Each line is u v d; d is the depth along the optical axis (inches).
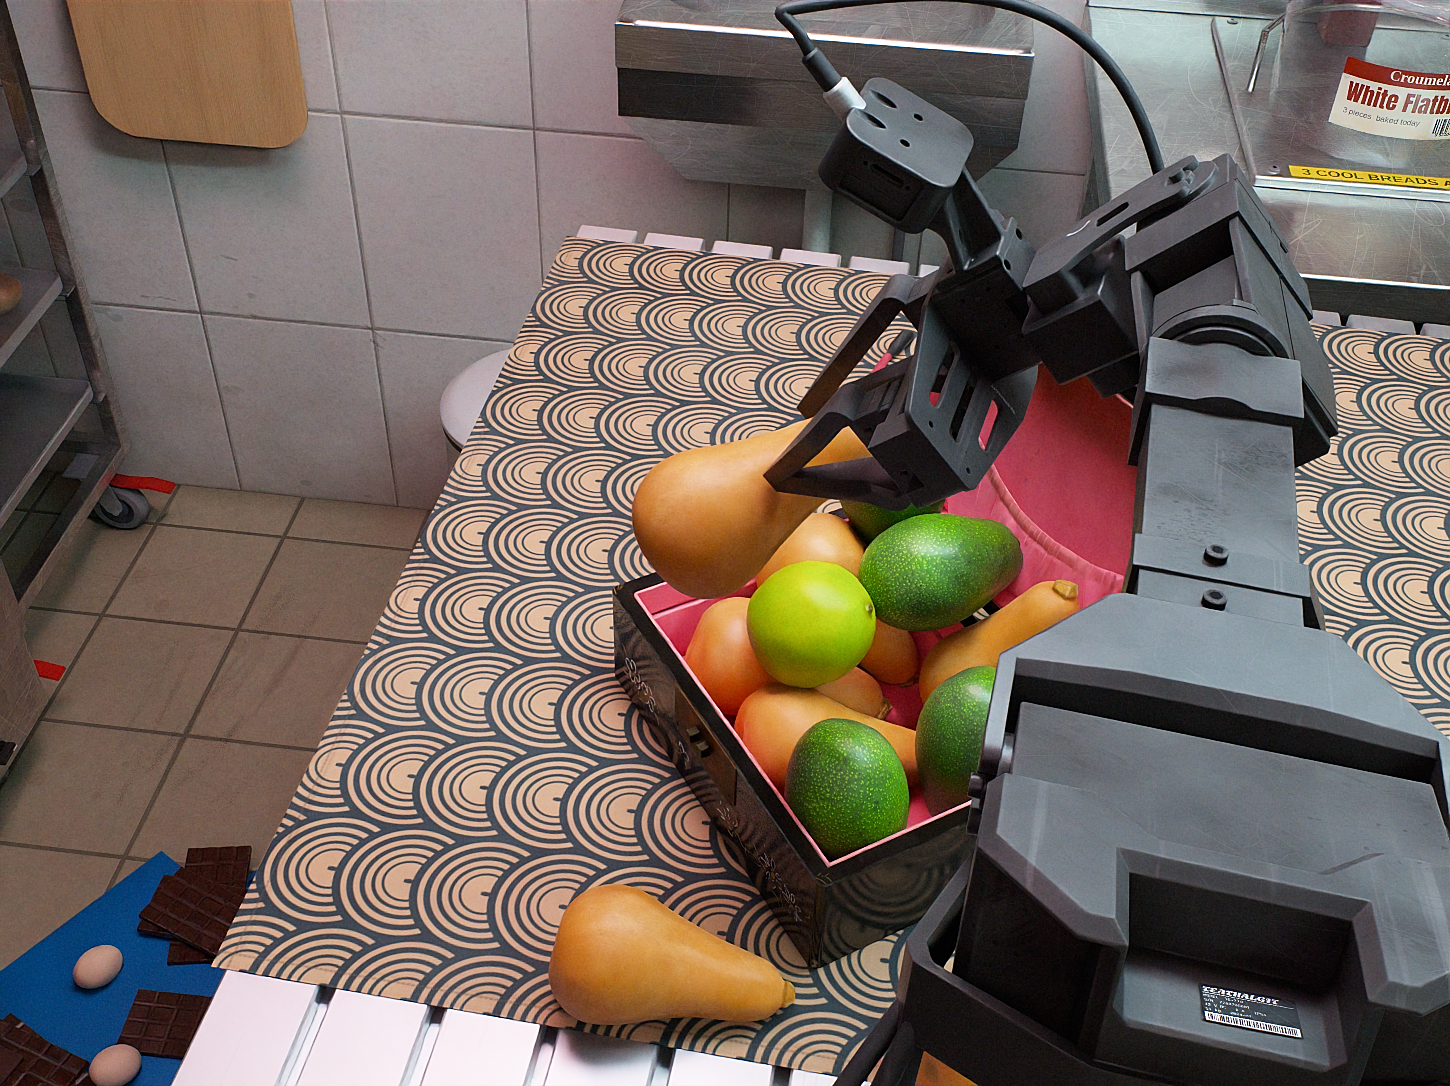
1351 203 58.25
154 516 95.75
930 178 22.69
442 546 41.82
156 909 73.18
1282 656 14.51
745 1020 31.06
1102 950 11.12
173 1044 68.79
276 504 96.86
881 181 23.01
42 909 74.71
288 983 31.97
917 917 33.22
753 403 46.86
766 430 45.90
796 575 33.63
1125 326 22.76
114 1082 66.55
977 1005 11.93
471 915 33.25
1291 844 12.36
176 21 75.09
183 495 97.27
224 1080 30.36
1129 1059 11.29
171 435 95.39
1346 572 41.98
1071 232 23.44
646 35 60.00
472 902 33.50
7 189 77.54
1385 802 13.06
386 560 93.37
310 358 90.25
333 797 35.49
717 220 81.17
